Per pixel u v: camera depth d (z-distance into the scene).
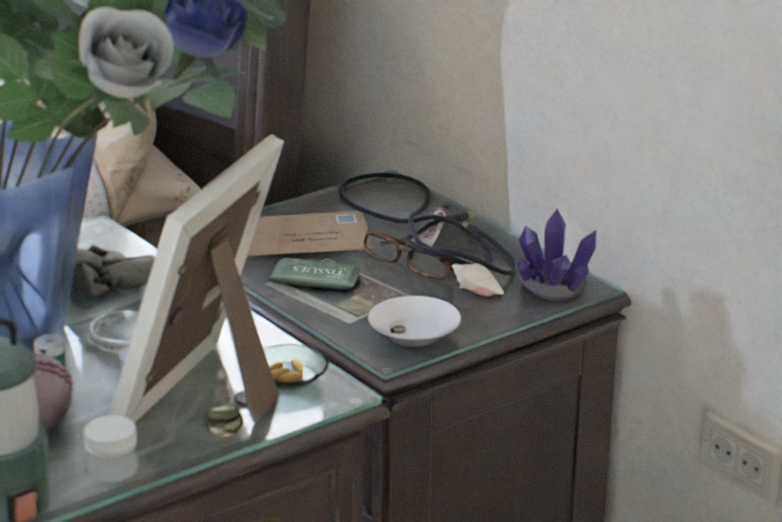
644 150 2.433
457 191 2.764
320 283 2.469
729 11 2.253
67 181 2.632
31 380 1.608
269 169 1.790
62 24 3.143
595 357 2.510
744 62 2.257
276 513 1.831
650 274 2.490
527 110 2.591
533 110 2.581
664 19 2.340
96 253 2.053
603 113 2.474
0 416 1.591
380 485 2.377
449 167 2.762
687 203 2.399
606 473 2.616
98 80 1.560
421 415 2.357
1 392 1.582
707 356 2.449
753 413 2.412
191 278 1.731
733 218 2.344
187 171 2.941
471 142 2.706
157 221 2.844
